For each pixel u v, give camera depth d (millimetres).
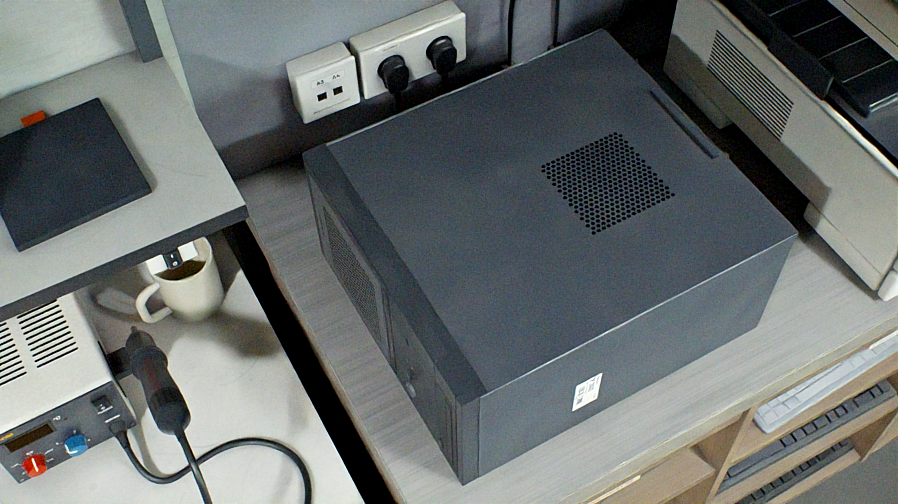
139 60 1139
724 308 1135
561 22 1492
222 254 1377
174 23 1155
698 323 1128
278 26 1233
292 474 1192
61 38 1096
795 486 2023
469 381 985
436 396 1056
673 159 1146
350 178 1138
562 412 1115
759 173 1378
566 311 1032
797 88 1223
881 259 1213
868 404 1842
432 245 1083
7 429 1107
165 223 1006
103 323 1317
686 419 1169
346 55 1283
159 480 1179
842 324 1238
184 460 1204
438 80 1450
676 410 1176
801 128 1247
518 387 1005
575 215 1102
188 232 1005
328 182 1132
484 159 1151
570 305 1036
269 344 1294
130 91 1112
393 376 1208
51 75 1124
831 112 1188
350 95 1323
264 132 1353
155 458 1206
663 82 1480
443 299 1043
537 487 1125
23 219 999
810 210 1298
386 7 1298
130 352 1172
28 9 1052
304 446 1212
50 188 1021
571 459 1143
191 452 1002
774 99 1271
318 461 1201
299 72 1266
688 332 1133
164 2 1128
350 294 1242
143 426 1231
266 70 1275
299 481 1187
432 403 1084
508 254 1074
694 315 1105
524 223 1097
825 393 1615
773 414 1593
